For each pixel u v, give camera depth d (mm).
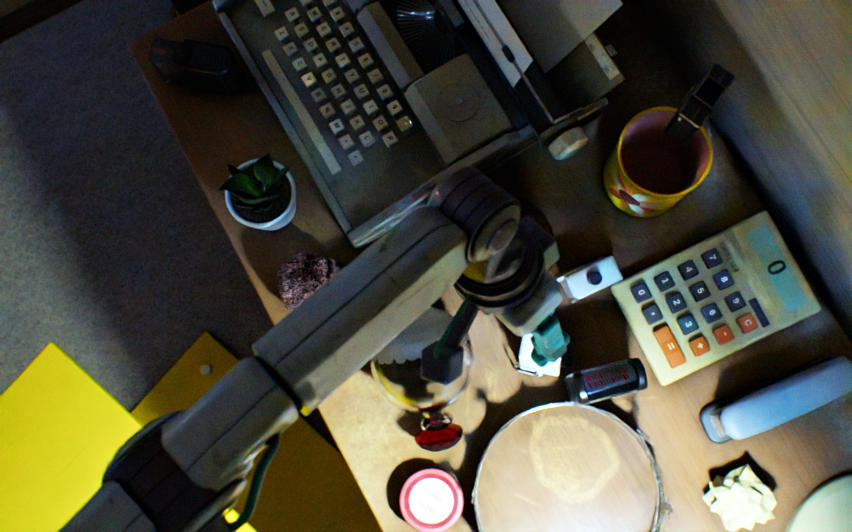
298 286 910
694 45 970
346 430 937
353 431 937
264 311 1697
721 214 962
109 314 1704
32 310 1709
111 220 1732
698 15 928
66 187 1745
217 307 1701
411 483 905
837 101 777
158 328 1697
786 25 791
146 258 1719
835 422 925
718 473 920
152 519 521
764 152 946
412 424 936
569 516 918
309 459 1639
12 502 986
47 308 1709
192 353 1675
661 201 887
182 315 1700
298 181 980
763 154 951
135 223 1730
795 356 936
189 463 521
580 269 917
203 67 932
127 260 1719
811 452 921
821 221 909
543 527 917
